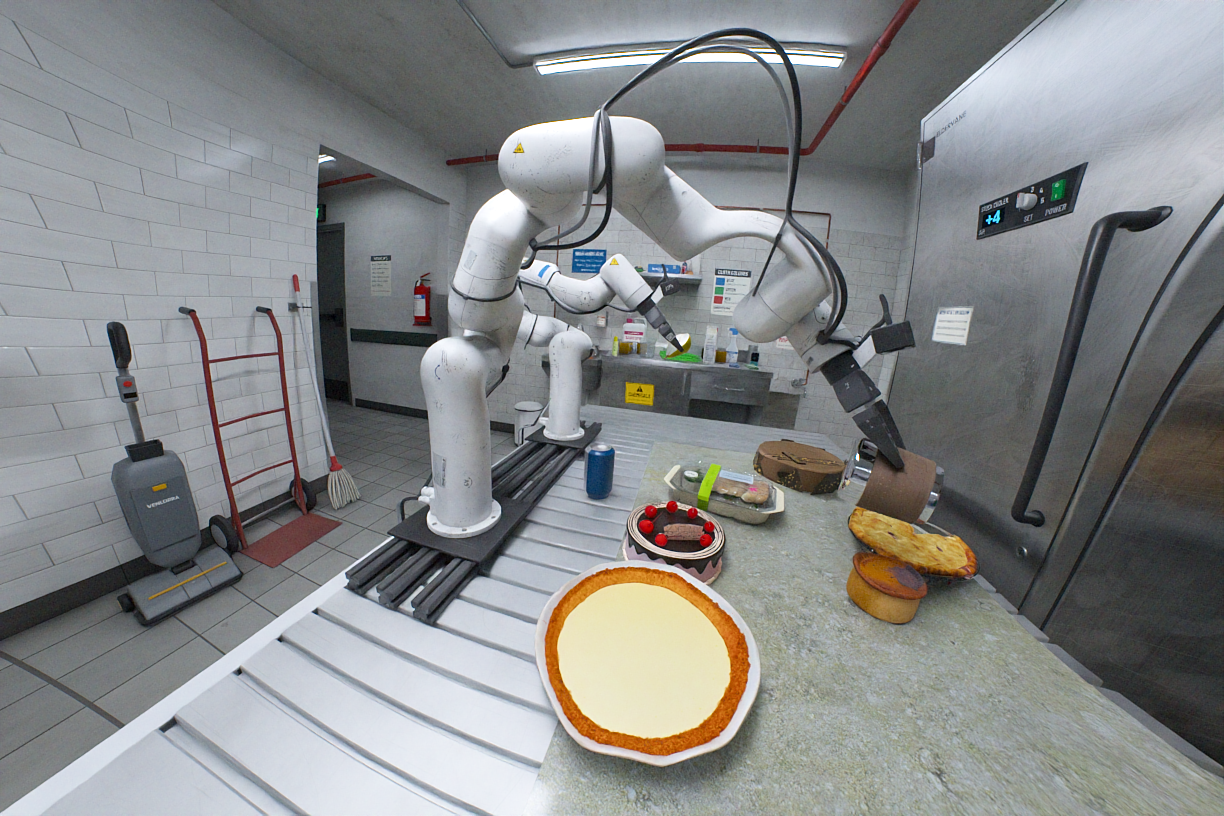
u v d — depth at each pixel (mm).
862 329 2402
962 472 732
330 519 1659
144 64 907
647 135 337
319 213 3288
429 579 464
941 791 220
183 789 194
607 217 389
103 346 908
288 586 1186
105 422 929
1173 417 387
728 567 541
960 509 718
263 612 1038
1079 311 425
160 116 948
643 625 387
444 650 357
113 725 658
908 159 1929
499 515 571
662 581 456
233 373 1375
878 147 1884
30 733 655
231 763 212
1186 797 236
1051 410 465
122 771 202
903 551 511
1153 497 411
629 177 350
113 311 920
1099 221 400
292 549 1388
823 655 373
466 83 1676
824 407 2579
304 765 216
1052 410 464
